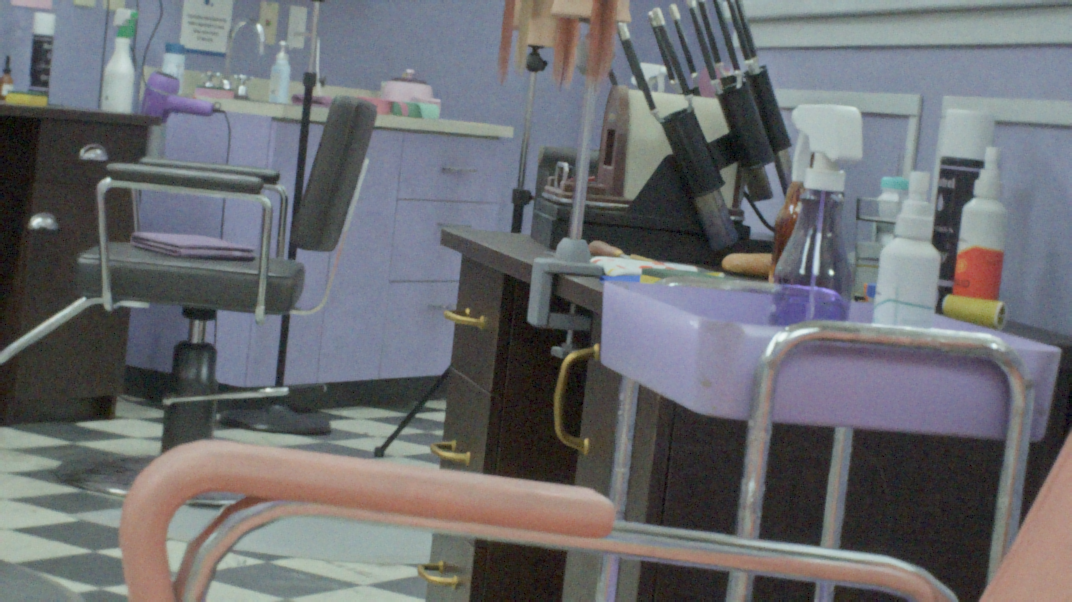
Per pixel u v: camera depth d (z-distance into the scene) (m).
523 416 3.291
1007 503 1.873
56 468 5.450
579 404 3.306
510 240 3.397
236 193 5.166
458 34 8.167
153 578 1.570
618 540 1.654
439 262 7.337
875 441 2.528
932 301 2.035
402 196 7.130
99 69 6.723
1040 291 2.747
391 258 7.125
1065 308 2.680
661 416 2.477
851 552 1.701
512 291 3.273
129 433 6.184
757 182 3.276
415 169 7.168
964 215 2.657
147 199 6.838
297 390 5.288
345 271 6.943
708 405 1.849
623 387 2.196
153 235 5.457
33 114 5.911
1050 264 2.727
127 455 5.687
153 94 6.371
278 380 6.570
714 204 3.241
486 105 8.366
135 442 6.045
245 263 5.349
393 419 6.986
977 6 2.943
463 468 3.412
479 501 1.611
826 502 2.254
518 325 3.277
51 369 6.132
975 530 2.562
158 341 6.820
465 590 3.325
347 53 7.664
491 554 3.300
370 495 1.595
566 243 2.811
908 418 1.874
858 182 3.355
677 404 2.478
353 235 6.952
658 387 1.961
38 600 4.114
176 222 6.781
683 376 1.891
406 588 4.595
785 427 2.505
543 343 3.287
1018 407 1.867
